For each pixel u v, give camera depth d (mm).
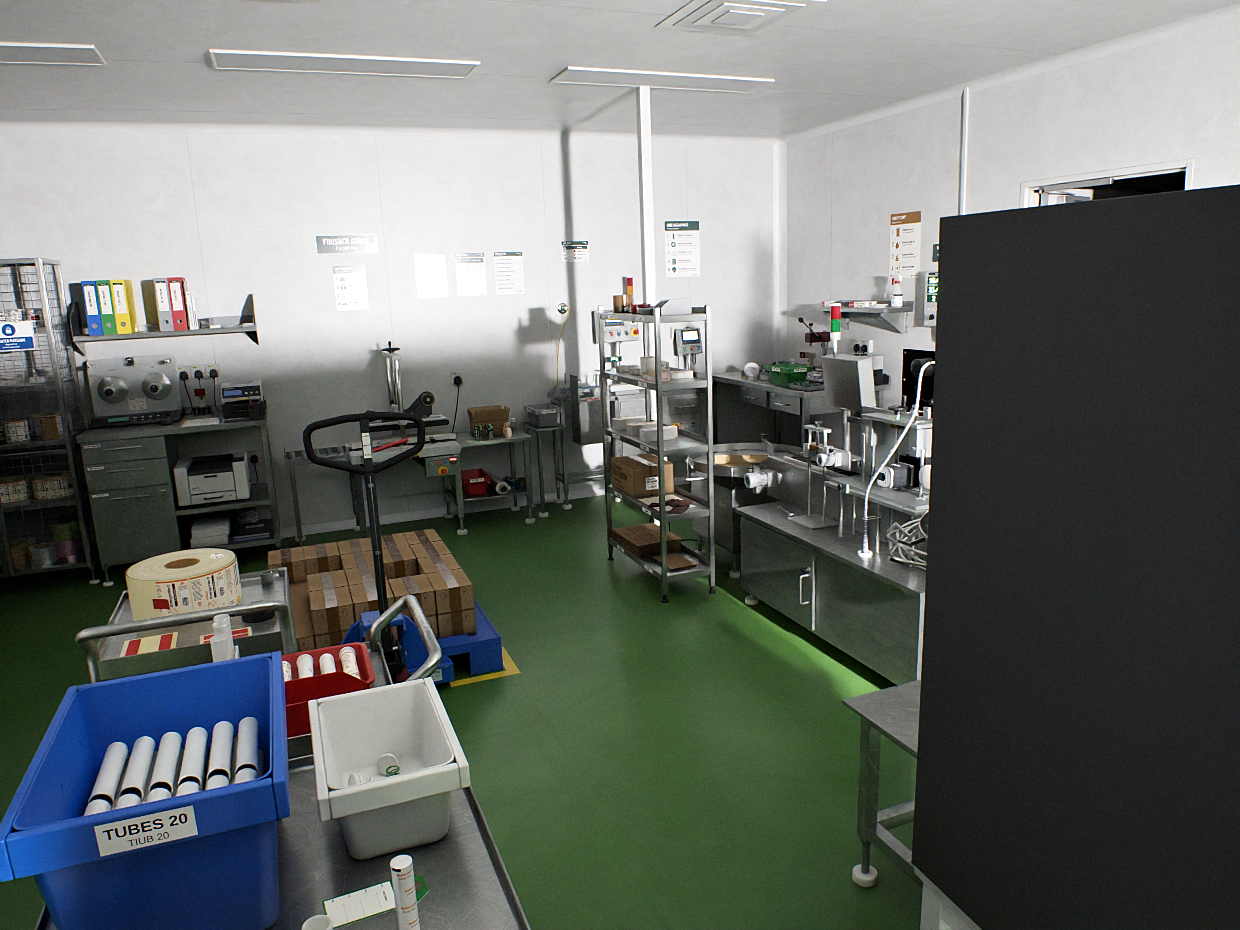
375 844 1167
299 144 5464
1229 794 806
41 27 3211
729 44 3940
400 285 5869
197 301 5410
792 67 4419
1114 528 905
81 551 5154
